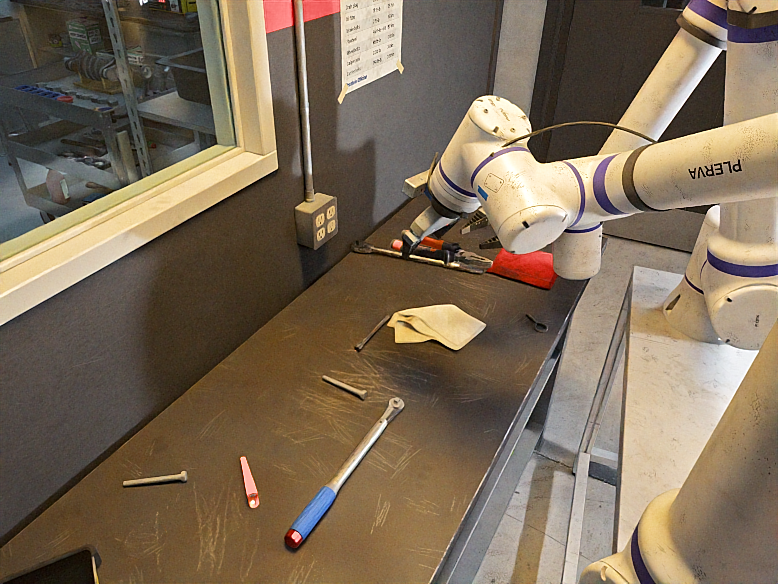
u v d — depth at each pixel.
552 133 3.434
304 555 0.956
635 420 1.220
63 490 1.063
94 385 1.055
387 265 1.657
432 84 1.908
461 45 2.017
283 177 1.361
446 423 1.189
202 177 1.178
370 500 1.042
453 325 1.431
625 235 3.567
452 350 1.370
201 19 1.170
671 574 0.596
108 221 1.028
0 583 0.875
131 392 1.139
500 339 1.405
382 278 1.604
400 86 1.723
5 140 3.255
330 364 1.324
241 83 1.200
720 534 0.543
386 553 0.962
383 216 1.878
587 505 2.082
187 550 0.960
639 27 2.983
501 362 1.339
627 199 0.798
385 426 1.166
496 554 1.927
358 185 1.678
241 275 1.331
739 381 1.319
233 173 1.201
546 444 2.300
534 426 2.178
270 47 1.195
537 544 1.958
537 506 2.075
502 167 0.853
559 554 1.931
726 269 1.160
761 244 1.113
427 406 1.226
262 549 0.963
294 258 1.500
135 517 1.006
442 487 1.066
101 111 2.907
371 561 0.950
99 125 2.790
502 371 1.315
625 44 3.047
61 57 5.221
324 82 1.391
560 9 3.126
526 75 3.752
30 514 1.015
